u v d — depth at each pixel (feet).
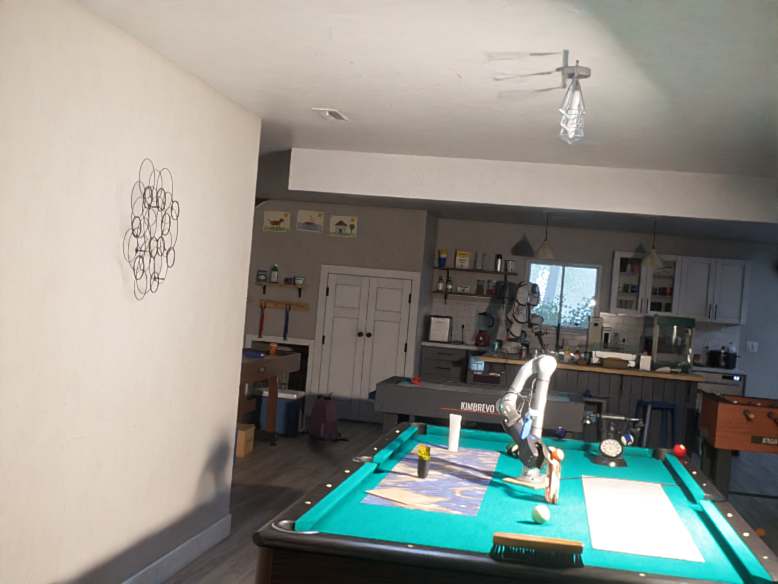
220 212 16.938
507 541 8.489
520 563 8.401
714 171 20.622
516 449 14.841
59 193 11.489
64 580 12.418
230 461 18.628
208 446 17.334
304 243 36.703
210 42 12.979
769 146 17.167
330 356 36.504
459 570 8.401
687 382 30.636
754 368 37.442
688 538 10.414
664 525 10.956
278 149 22.896
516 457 14.895
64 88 11.400
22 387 11.040
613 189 21.304
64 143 11.506
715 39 10.868
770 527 23.689
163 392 15.100
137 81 13.290
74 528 12.568
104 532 13.451
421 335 37.346
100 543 13.356
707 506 11.601
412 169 21.997
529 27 11.011
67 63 11.420
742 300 36.493
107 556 13.610
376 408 23.078
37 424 11.434
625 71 12.662
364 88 15.116
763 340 37.399
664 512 11.675
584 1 9.910
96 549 13.250
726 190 20.935
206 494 17.442
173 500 15.891
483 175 21.747
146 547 14.950
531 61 12.552
